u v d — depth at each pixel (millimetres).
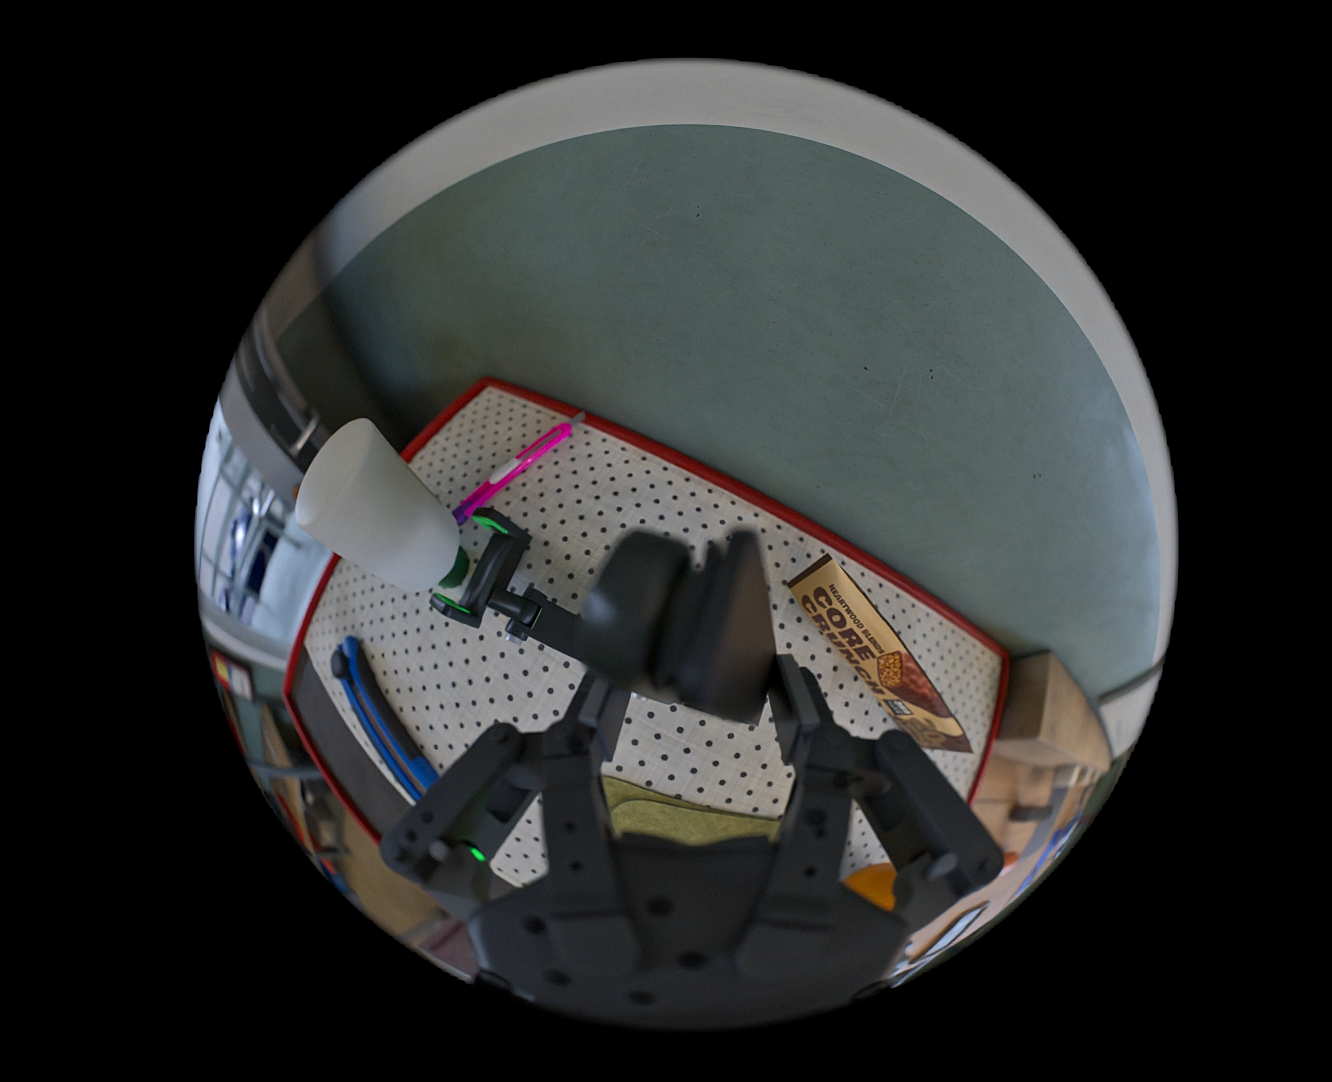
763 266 100
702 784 155
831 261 84
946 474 135
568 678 173
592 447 247
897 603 220
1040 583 130
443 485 217
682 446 239
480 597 166
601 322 165
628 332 166
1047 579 123
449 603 141
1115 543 54
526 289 156
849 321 104
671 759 160
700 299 129
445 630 172
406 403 502
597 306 155
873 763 58
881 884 85
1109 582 68
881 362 111
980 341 71
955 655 205
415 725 139
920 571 208
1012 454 97
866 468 167
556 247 120
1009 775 205
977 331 69
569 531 214
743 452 212
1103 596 77
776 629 202
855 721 178
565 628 160
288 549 905
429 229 98
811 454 183
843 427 154
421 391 398
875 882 90
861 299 92
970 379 88
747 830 139
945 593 209
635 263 121
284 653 451
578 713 82
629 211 92
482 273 147
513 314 182
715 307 130
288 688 96
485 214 94
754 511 238
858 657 171
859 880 100
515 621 147
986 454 109
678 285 126
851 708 182
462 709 152
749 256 98
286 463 120
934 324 81
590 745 70
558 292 152
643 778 153
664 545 54
